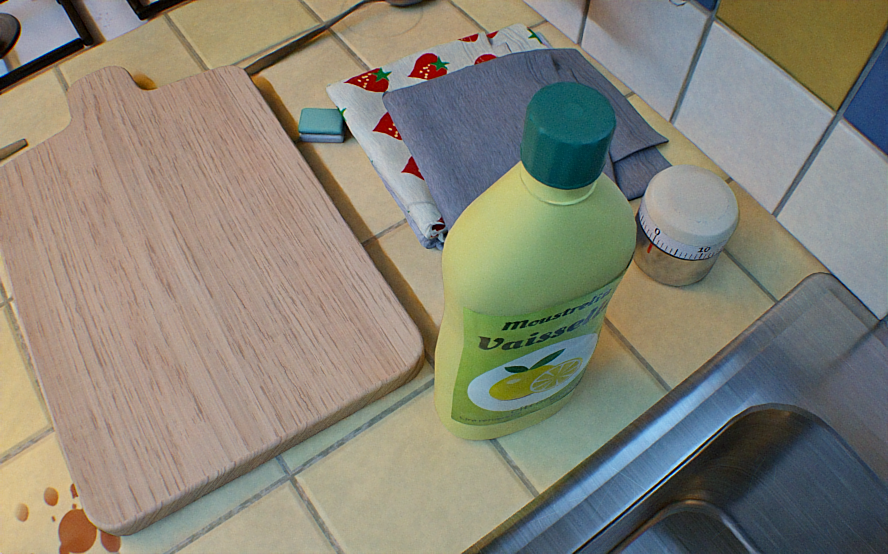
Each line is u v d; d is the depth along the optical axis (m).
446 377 0.349
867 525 0.419
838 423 0.416
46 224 0.458
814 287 0.464
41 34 0.652
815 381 0.430
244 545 0.376
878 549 0.418
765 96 0.444
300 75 0.560
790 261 0.480
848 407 0.421
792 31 0.398
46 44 0.644
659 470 0.400
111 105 0.515
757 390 0.427
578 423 0.417
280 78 0.558
